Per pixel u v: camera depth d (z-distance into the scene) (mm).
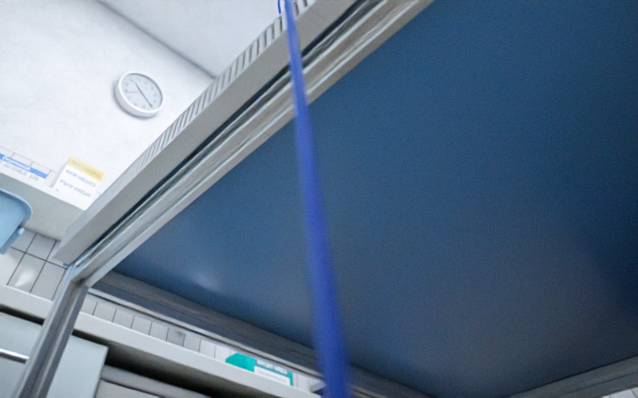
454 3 360
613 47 386
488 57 392
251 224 536
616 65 397
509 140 453
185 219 530
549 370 799
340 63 355
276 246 564
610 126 442
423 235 551
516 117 434
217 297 640
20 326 670
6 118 1495
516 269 598
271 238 554
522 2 360
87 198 1340
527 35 378
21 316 690
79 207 1227
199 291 630
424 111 429
